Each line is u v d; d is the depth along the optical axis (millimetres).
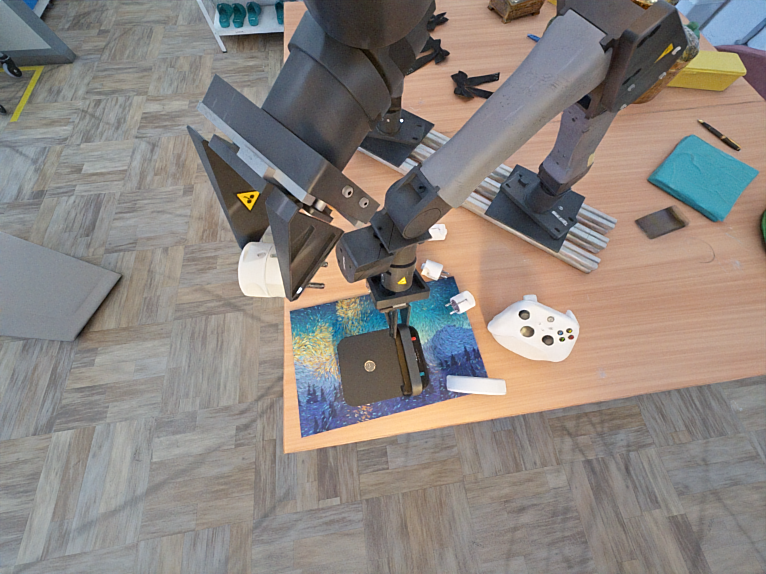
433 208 294
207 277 1390
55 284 1108
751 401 1206
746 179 659
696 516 1051
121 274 1390
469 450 1121
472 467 1099
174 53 2064
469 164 257
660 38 193
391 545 1005
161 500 1046
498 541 1013
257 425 1144
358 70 125
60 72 1962
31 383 1195
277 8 2024
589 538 1021
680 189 643
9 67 1866
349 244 326
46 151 1687
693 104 781
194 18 2236
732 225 629
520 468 1100
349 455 1108
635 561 999
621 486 1082
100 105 1844
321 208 152
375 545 1004
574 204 601
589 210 605
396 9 94
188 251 1444
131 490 1057
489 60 846
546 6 962
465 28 908
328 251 198
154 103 1859
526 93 227
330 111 131
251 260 195
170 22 2210
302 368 496
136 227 1495
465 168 259
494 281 569
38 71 1961
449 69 827
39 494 1050
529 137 254
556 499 1063
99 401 1171
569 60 207
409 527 1025
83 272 1189
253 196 190
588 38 198
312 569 978
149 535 1008
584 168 434
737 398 1210
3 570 969
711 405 1197
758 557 1009
